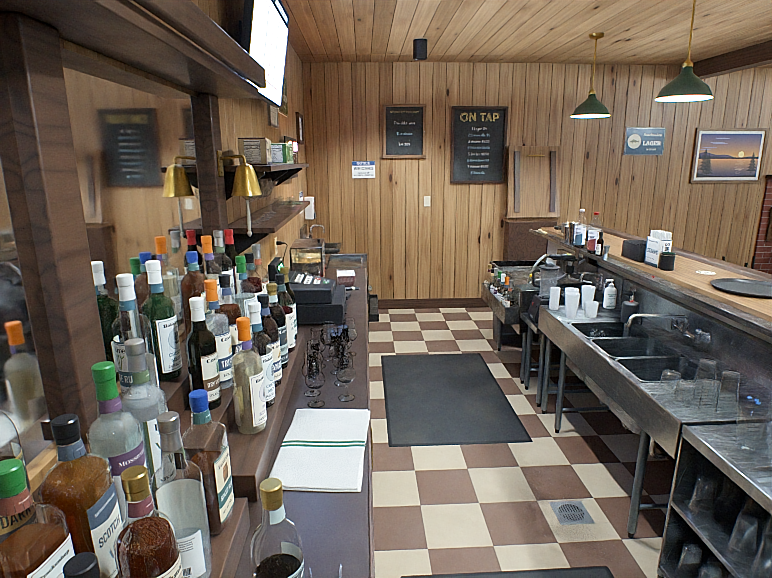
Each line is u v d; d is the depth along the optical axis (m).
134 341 0.921
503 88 5.370
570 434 3.197
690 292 2.530
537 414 3.455
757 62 4.329
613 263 3.188
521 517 2.454
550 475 2.782
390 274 5.829
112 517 0.751
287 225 4.095
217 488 0.956
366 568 0.997
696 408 1.939
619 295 3.367
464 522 2.424
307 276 2.732
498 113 5.419
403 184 5.578
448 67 5.292
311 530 1.102
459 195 5.637
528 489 2.664
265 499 0.763
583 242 3.787
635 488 2.237
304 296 2.459
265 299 1.564
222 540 0.970
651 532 2.336
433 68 5.289
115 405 0.824
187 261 1.565
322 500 1.201
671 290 2.571
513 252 5.633
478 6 3.340
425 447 3.069
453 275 5.866
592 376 2.546
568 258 3.698
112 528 0.750
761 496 1.435
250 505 1.183
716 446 1.678
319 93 5.298
